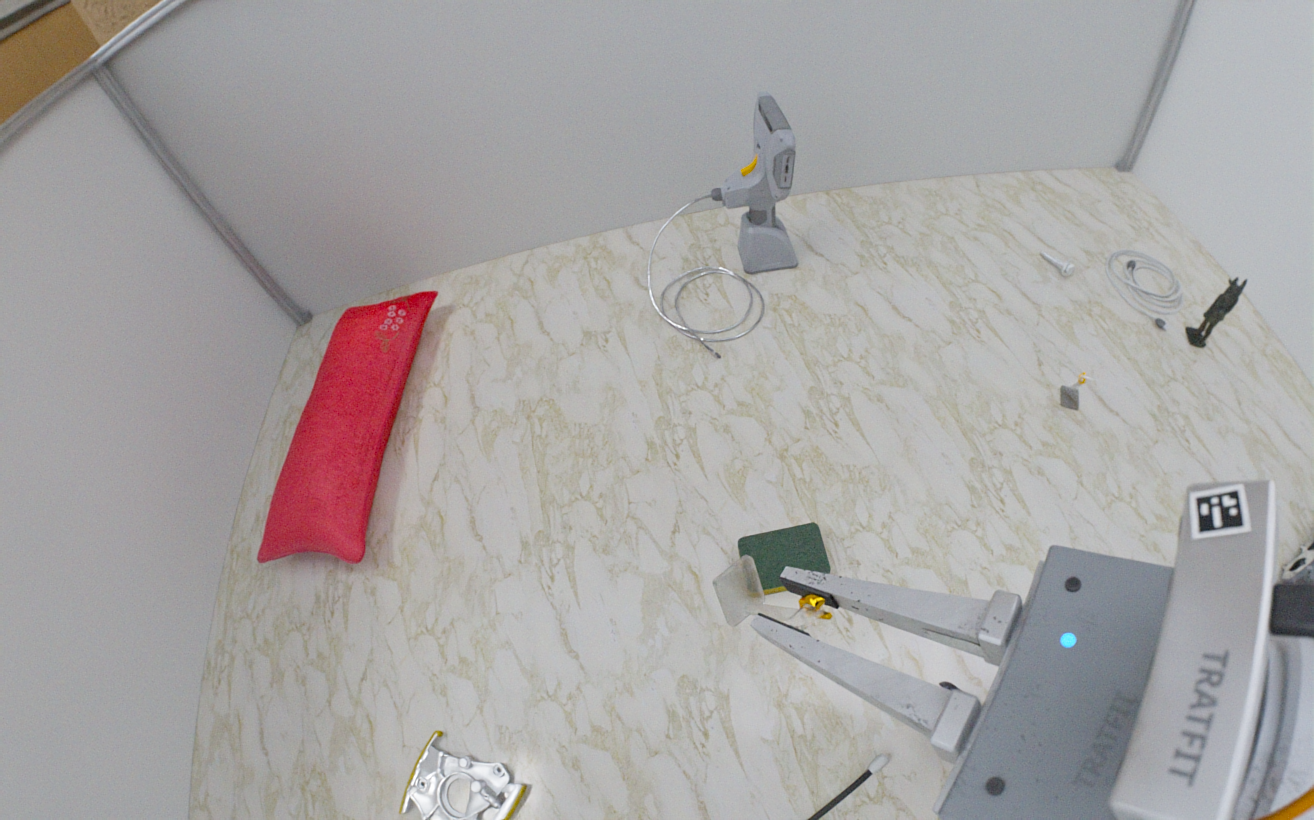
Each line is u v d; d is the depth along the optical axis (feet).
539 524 2.252
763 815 1.549
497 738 1.805
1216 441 1.881
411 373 2.874
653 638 1.931
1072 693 0.480
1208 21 1.827
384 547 2.309
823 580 0.836
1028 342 2.338
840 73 2.497
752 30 2.278
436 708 1.890
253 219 2.663
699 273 2.903
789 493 2.148
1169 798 0.230
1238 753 0.213
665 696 1.813
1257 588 0.266
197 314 2.445
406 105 2.350
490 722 1.840
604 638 1.957
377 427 2.466
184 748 1.817
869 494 2.088
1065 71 2.418
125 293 1.942
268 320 3.066
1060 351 2.282
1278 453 1.768
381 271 3.212
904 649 1.757
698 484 2.235
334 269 3.117
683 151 2.844
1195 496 0.352
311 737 1.869
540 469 2.397
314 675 2.018
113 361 1.862
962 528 1.945
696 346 2.627
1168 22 2.035
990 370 2.292
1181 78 2.207
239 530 2.507
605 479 2.317
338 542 2.119
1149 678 0.303
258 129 2.224
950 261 2.688
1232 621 0.269
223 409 2.595
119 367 1.896
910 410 2.254
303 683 2.003
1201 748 0.234
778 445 2.271
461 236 3.110
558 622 2.015
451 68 2.240
